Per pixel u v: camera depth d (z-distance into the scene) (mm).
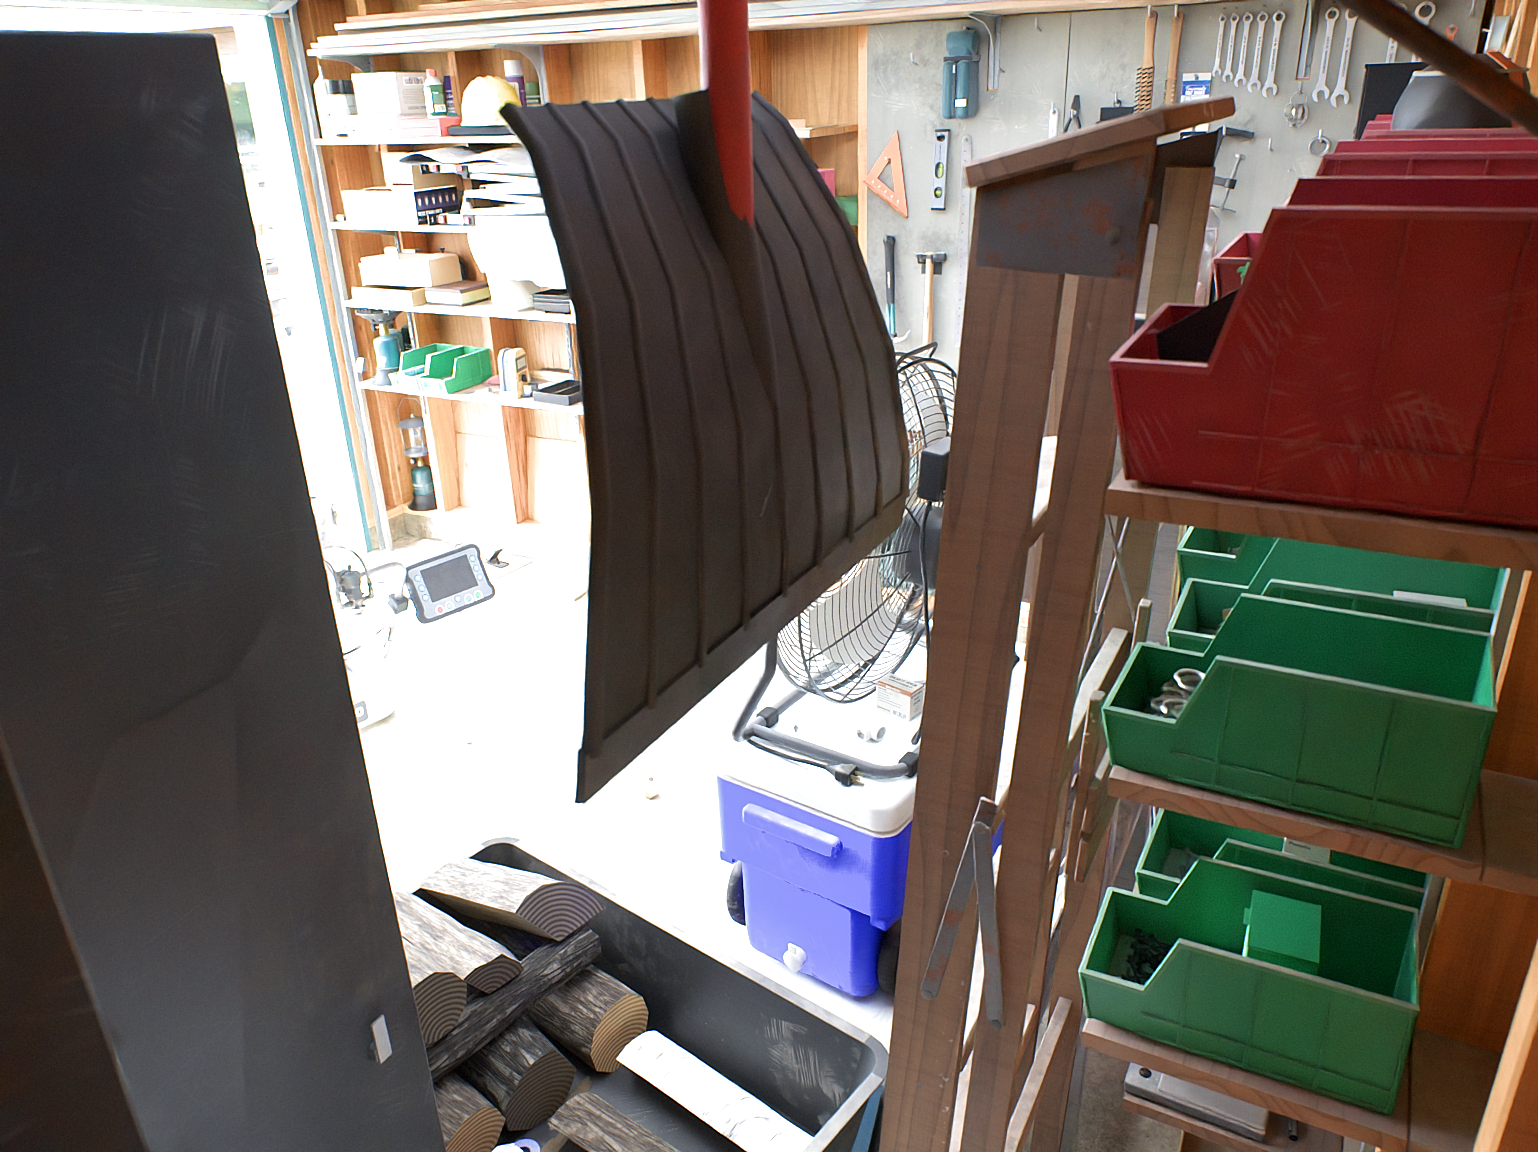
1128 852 2163
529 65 4099
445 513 4983
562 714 3613
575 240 644
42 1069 367
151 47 762
